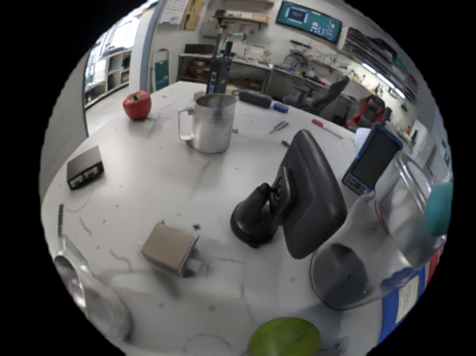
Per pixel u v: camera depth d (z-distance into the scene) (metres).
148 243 0.168
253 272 0.204
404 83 1.734
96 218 0.189
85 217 0.181
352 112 2.632
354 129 2.178
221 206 0.265
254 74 2.828
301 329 0.105
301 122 0.590
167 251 0.169
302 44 2.225
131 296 0.140
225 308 0.164
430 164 2.385
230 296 0.176
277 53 2.474
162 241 0.175
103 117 1.792
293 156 0.210
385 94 2.357
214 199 0.271
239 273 0.199
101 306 0.070
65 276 0.067
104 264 0.152
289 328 0.108
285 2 1.608
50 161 0.610
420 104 1.987
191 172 0.300
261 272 0.206
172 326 0.132
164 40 1.575
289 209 0.185
